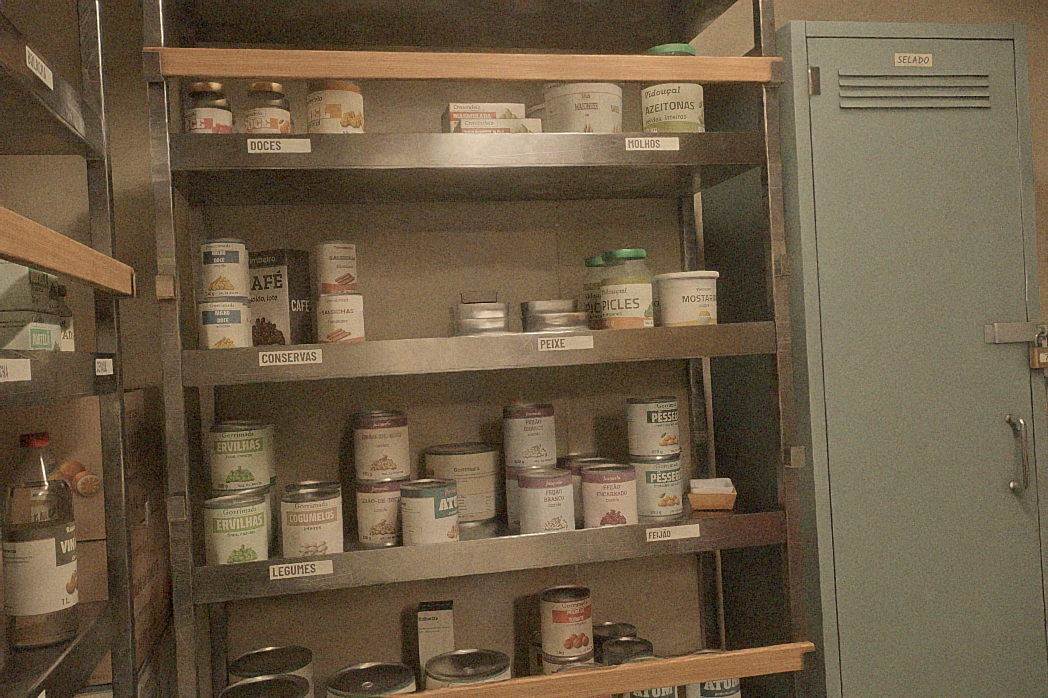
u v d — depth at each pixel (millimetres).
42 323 1154
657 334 1675
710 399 2172
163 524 1821
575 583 2096
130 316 1910
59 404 1484
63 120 1192
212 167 1520
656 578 2138
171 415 1498
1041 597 1827
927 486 1780
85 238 1895
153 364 1918
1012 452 1819
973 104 1808
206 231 1933
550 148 1638
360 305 1614
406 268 2028
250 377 1527
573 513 1704
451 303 2048
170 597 1861
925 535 1778
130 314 1910
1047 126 2370
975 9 2331
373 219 2015
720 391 2120
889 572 1761
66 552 1225
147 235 1919
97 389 1286
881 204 1768
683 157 1690
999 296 1818
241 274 1663
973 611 1797
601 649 1927
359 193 1878
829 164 1747
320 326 1612
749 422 1983
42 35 1885
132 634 1416
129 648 1408
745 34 2202
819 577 1732
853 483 1748
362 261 2009
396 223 2025
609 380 2121
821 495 1734
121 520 1408
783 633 1883
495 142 1618
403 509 1641
